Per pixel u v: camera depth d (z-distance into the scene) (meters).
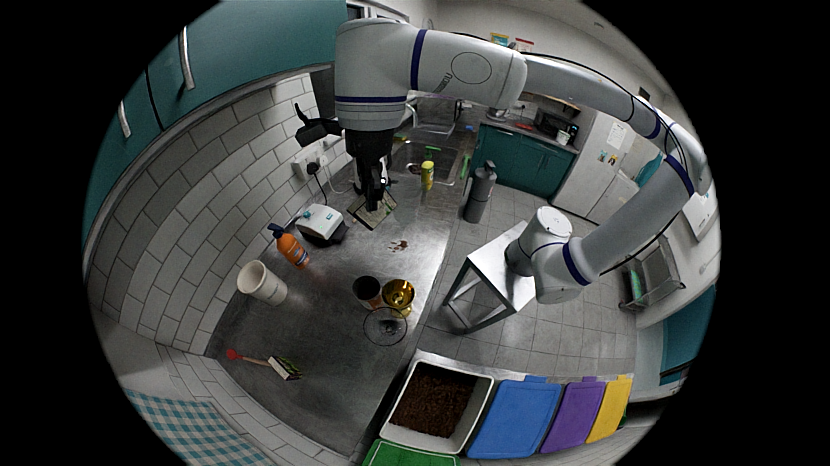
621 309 1.114
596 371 0.833
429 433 0.407
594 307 1.222
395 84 0.171
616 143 0.919
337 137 0.769
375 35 0.106
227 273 0.486
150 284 0.197
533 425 0.288
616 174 1.137
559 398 0.340
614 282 1.323
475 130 1.386
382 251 0.679
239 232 0.505
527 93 1.451
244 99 0.315
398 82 0.168
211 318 0.421
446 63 0.128
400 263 0.647
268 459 0.101
